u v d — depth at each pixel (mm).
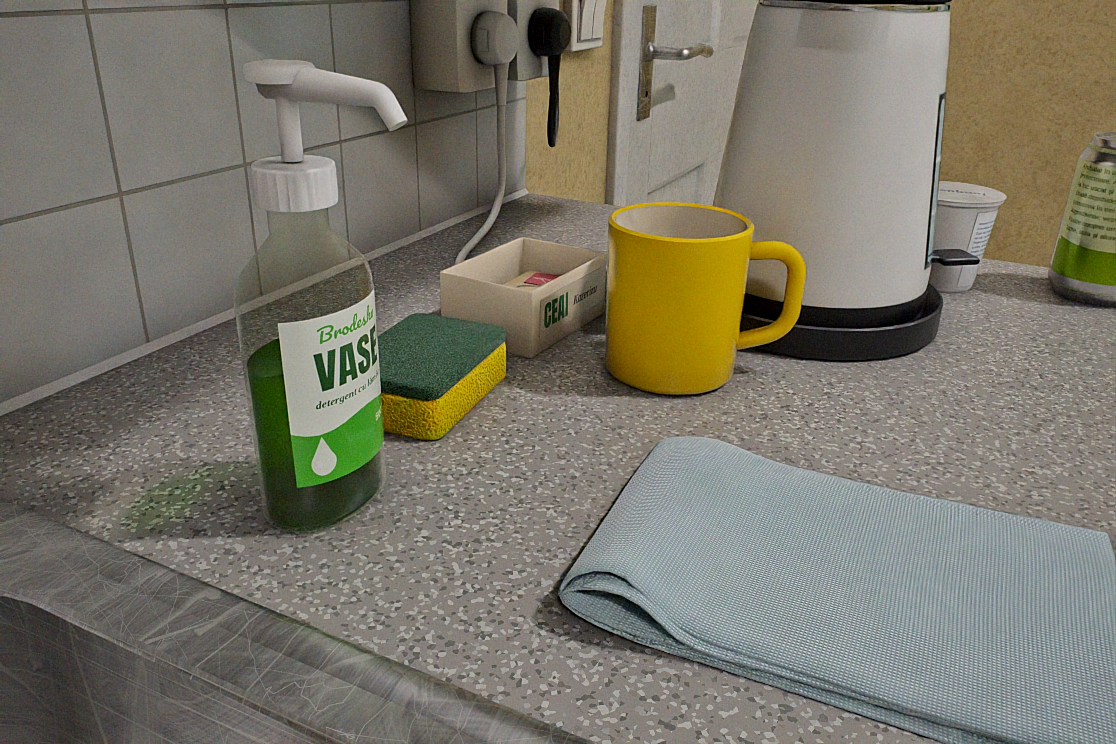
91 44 489
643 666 321
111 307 535
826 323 573
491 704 298
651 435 478
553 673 317
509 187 939
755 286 585
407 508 410
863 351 570
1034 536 388
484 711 295
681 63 1357
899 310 581
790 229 561
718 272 489
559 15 813
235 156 597
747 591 348
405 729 289
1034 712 295
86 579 355
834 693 309
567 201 942
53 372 510
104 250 523
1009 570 364
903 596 349
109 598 345
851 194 544
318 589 356
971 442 479
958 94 1896
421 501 415
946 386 543
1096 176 648
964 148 1929
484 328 527
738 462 426
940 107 551
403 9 722
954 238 676
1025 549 378
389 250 768
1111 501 428
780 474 425
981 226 673
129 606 341
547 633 336
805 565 366
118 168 520
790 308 534
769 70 551
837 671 311
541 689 310
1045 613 340
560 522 402
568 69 1023
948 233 676
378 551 380
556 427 484
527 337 562
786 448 469
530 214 890
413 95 758
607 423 490
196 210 577
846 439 479
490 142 886
